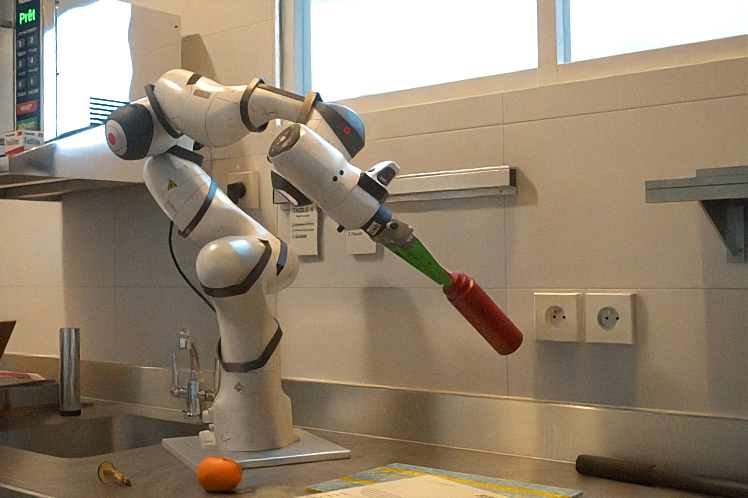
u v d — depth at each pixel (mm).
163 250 2394
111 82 2138
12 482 1556
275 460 1664
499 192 1751
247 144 2199
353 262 1991
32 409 2325
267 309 1747
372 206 1504
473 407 1775
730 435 1471
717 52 1528
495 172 1735
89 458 1749
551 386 1693
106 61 2130
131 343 2477
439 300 1850
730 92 1493
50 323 2721
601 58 1657
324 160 1474
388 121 1934
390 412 1901
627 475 1487
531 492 1424
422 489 1445
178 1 2362
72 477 1590
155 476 1591
